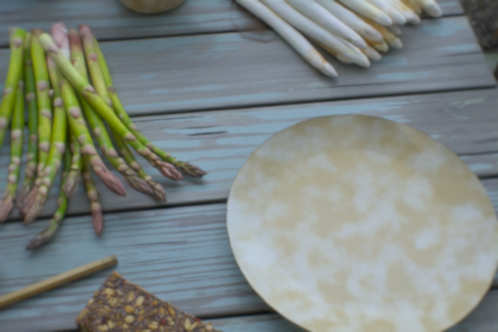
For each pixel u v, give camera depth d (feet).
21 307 1.690
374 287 1.722
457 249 1.777
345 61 2.181
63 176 1.889
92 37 2.170
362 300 1.698
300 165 1.934
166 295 1.715
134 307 1.644
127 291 1.669
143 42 2.246
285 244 1.791
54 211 1.856
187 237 1.814
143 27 2.288
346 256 1.773
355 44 2.120
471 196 1.853
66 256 1.775
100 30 2.276
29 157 1.919
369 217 1.845
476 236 1.784
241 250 1.738
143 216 1.851
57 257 1.773
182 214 1.857
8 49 2.217
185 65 2.187
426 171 1.920
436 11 2.268
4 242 1.797
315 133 1.976
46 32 2.266
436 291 1.704
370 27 2.184
